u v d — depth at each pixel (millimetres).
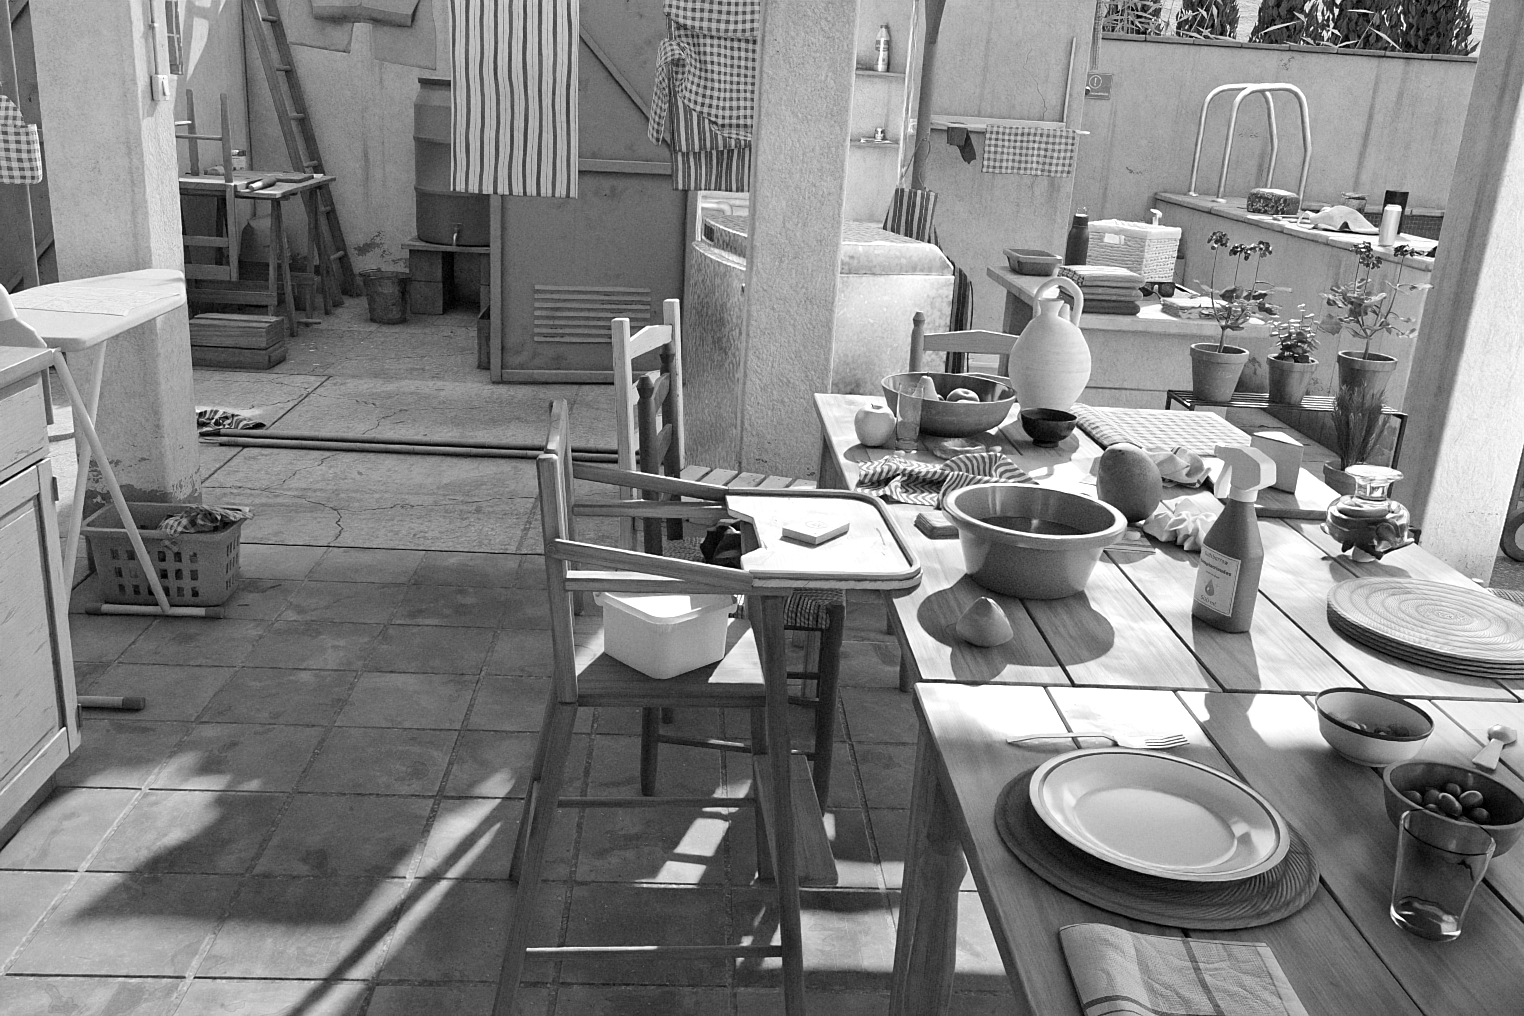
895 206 4804
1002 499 1991
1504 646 1725
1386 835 1299
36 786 2423
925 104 4720
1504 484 3826
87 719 2900
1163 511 2287
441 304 7682
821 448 2966
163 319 3544
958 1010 2151
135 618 3413
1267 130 8124
